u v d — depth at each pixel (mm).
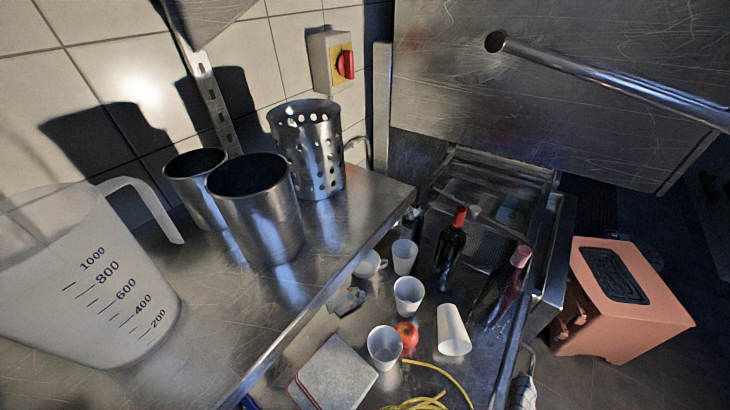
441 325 686
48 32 277
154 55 359
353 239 363
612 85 436
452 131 685
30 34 268
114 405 224
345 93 718
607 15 414
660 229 2089
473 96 606
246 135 521
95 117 334
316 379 643
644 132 463
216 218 372
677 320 1058
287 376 660
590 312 1181
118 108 349
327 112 433
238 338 266
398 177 1016
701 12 357
